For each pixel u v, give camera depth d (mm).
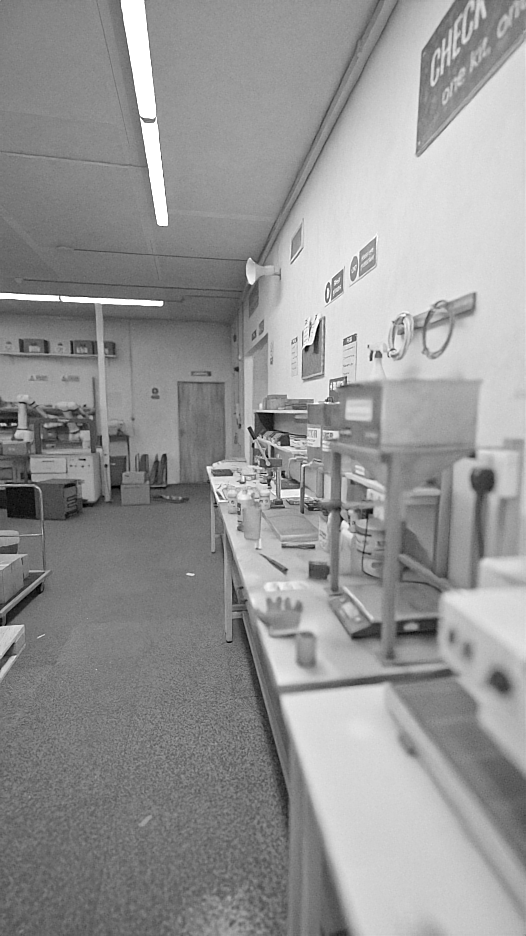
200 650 2814
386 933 518
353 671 1014
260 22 2046
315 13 2002
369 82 2162
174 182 3435
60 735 2099
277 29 2082
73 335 8407
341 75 2356
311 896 939
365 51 2124
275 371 4542
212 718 2203
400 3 1858
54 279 6013
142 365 8682
